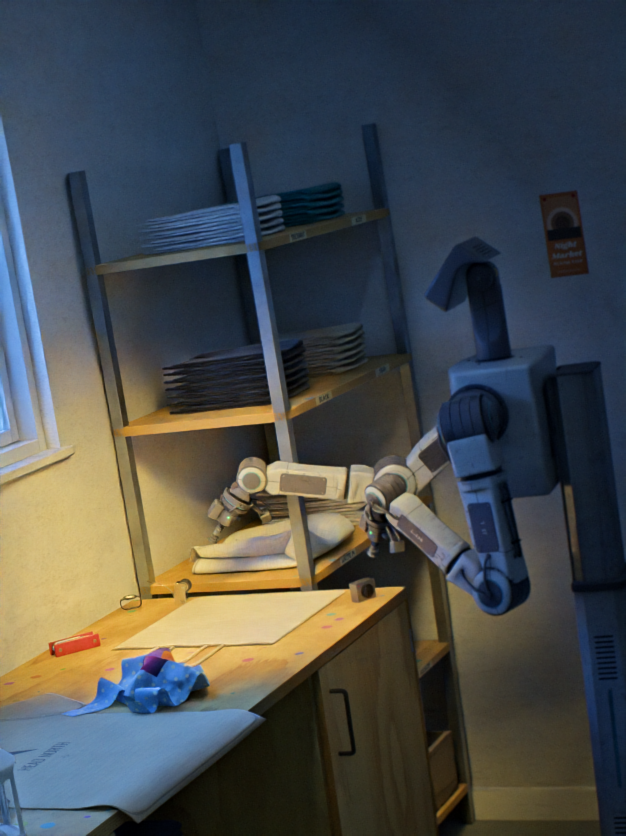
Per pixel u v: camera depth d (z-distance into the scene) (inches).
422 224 191.19
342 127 193.13
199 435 191.86
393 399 197.27
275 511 192.20
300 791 147.83
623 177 179.43
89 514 172.28
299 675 142.01
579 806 196.10
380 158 190.72
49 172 170.25
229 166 198.53
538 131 182.71
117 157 181.22
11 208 165.61
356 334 188.67
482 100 184.88
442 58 185.95
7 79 165.24
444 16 184.79
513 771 199.73
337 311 198.22
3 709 145.92
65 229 171.98
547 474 145.70
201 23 198.36
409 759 160.29
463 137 186.80
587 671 149.80
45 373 167.73
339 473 163.32
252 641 152.21
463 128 186.58
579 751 195.33
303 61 193.58
